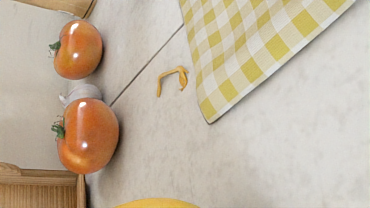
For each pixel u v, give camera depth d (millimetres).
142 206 158
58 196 424
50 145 527
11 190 406
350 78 158
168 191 275
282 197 182
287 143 185
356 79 155
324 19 167
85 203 396
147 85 333
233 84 216
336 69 166
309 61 181
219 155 231
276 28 189
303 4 174
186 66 281
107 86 423
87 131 327
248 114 214
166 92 300
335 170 157
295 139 181
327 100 168
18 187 411
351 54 159
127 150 347
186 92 274
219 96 225
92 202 410
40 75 569
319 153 167
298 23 178
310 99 177
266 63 197
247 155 209
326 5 164
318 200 162
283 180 183
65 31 424
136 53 367
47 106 553
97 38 436
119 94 390
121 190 346
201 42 253
